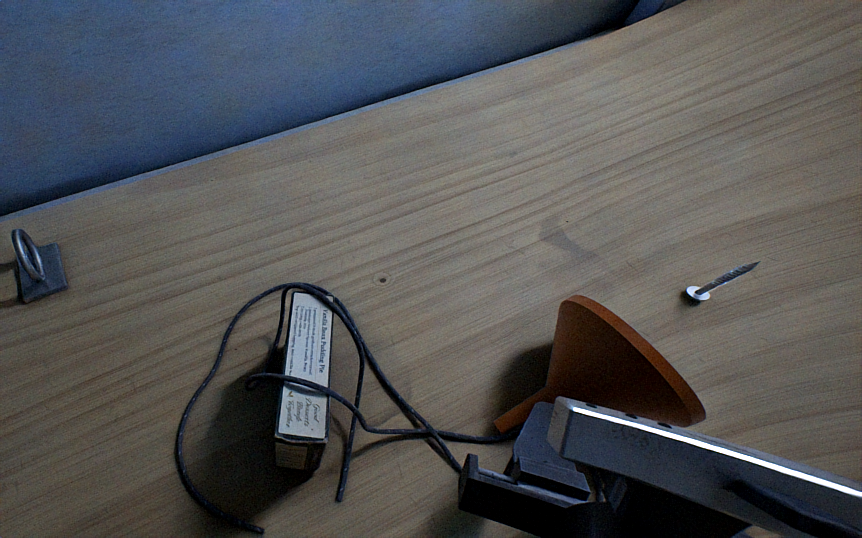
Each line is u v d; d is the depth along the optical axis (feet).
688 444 0.671
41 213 1.670
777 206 1.666
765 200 1.683
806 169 1.751
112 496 1.151
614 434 0.691
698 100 1.996
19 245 1.361
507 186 1.740
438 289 1.486
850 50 2.062
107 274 1.521
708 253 1.563
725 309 1.447
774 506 0.620
